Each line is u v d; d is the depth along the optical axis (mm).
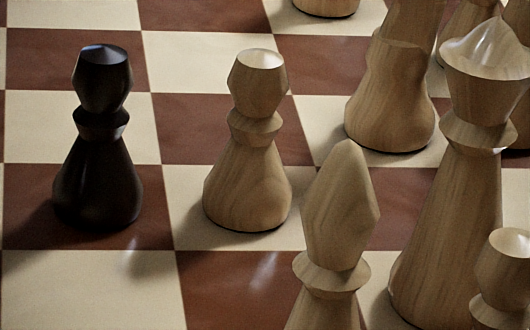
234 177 390
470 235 354
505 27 337
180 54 480
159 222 395
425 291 360
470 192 351
